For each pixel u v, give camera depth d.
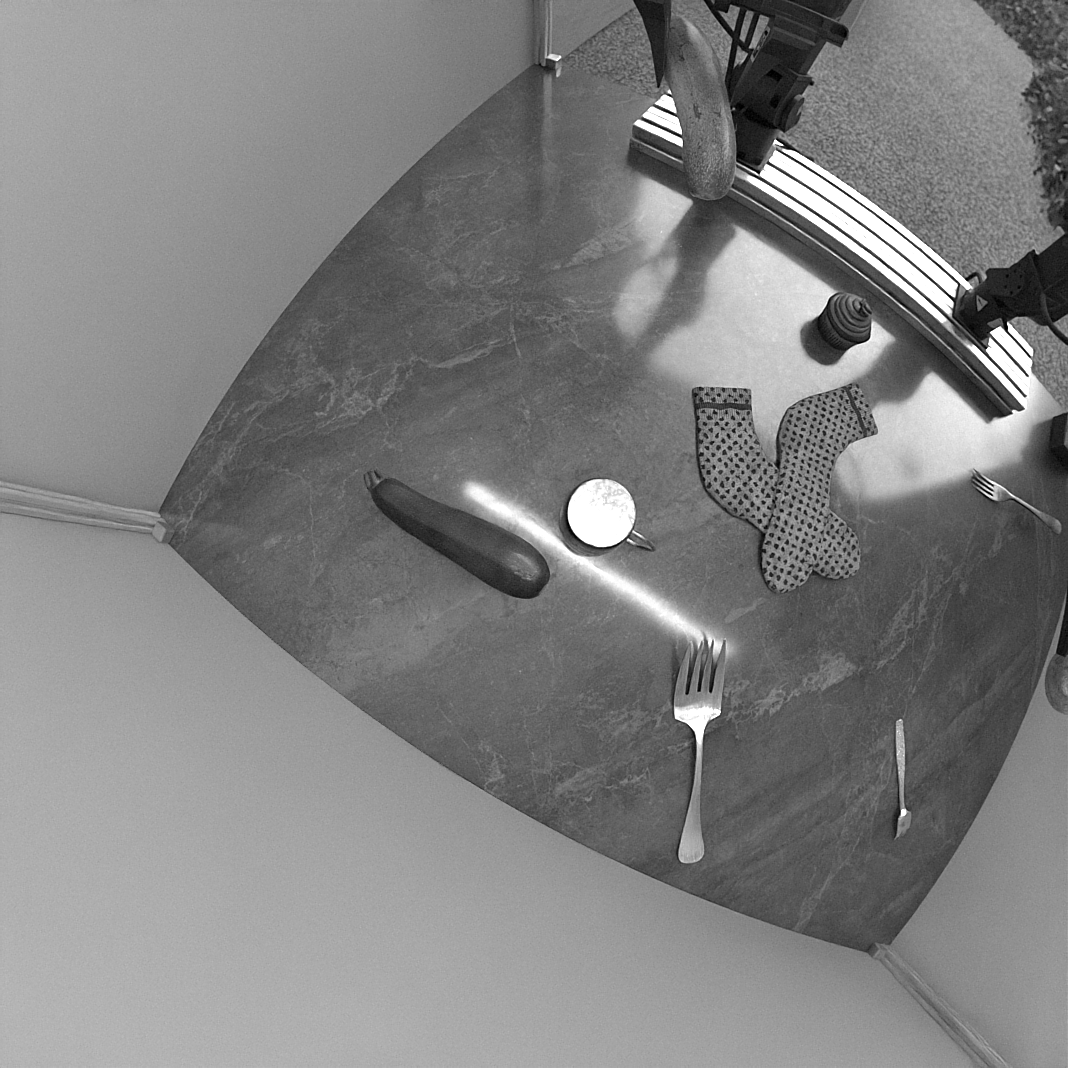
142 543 0.410
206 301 0.376
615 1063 0.160
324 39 0.273
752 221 0.501
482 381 0.476
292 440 0.471
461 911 0.246
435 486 0.465
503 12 0.406
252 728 0.296
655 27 0.211
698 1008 0.230
